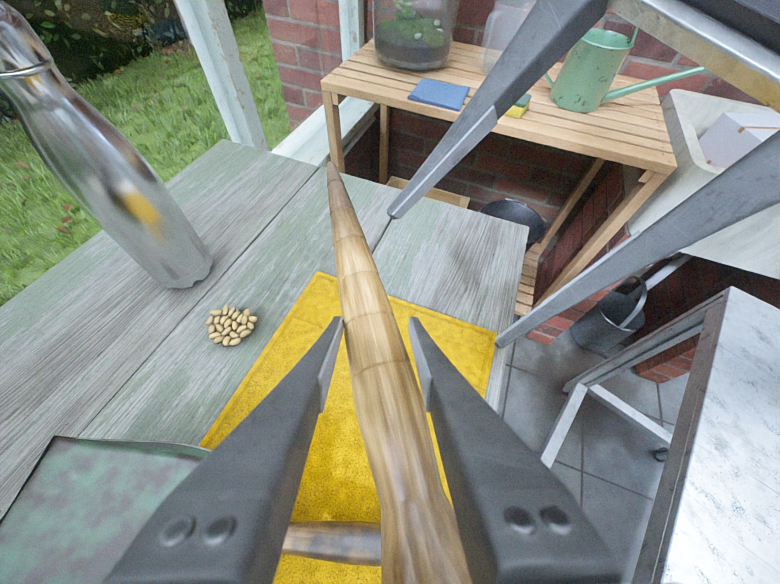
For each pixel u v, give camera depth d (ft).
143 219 0.960
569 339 4.514
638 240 0.332
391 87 2.564
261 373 1.066
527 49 0.386
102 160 0.815
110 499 0.762
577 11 0.363
